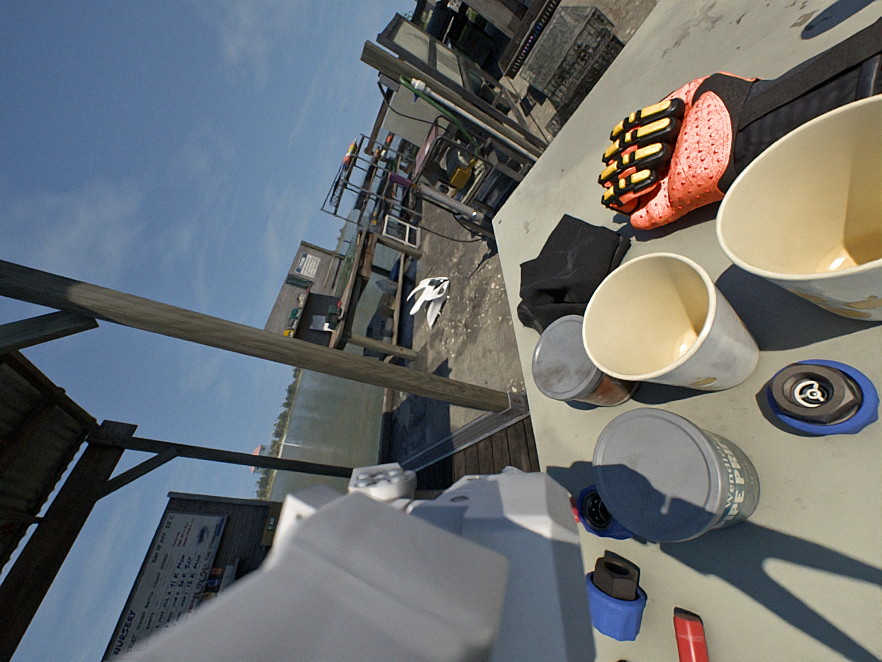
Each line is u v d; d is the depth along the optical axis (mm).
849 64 157
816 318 189
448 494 85
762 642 169
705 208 274
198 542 2105
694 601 204
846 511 157
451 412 2371
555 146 535
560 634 56
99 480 2127
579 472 319
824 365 163
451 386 1496
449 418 2372
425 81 1621
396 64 1557
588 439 322
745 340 189
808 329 192
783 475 184
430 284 3305
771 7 261
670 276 207
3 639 1573
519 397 1674
